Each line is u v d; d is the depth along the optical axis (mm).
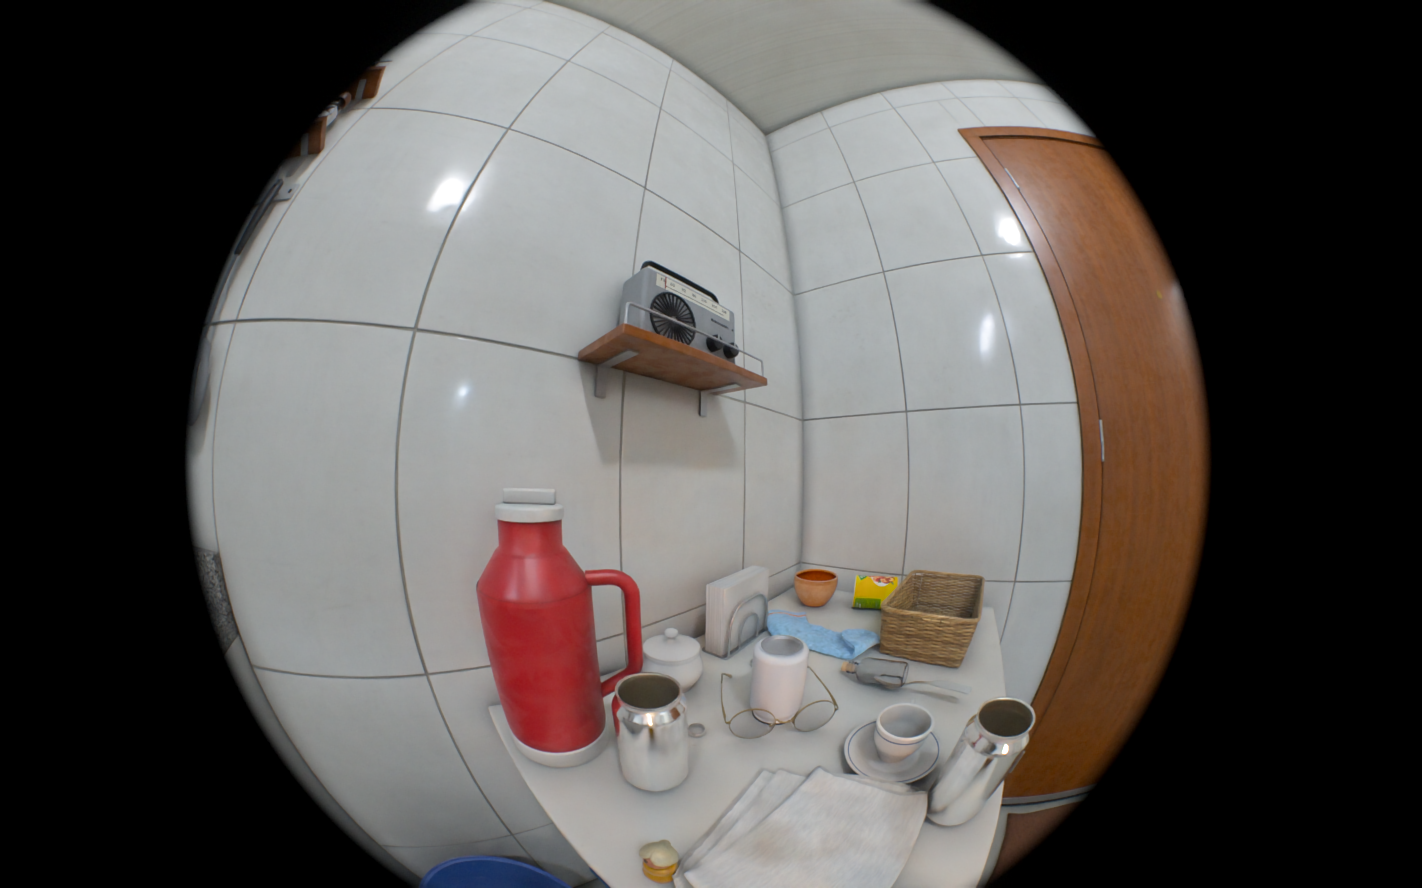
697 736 283
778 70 560
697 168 600
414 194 202
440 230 247
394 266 214
